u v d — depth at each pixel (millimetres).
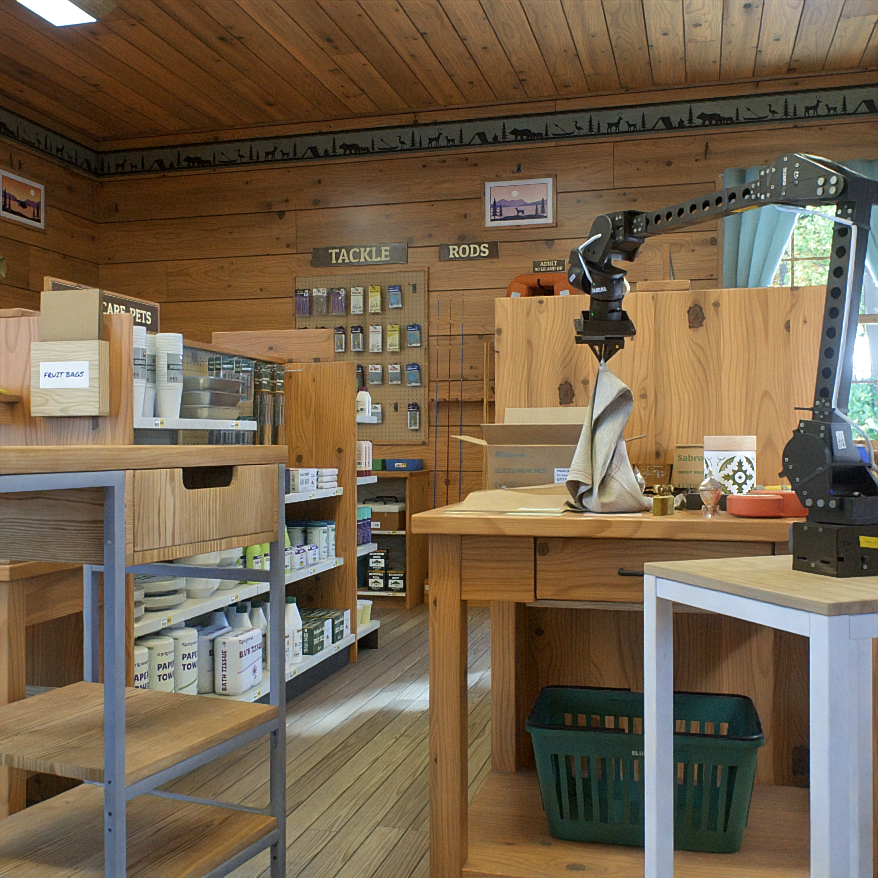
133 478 1556
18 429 2739
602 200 5848
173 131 6548
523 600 1748
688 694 2105
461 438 2163
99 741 1703
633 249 1735
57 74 5549
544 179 5922
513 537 1753
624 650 2317
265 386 4044
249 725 1841
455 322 6078
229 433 3712
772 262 5483
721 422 2261
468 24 4897
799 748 2218
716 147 5682
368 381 6201
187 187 6544
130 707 1919
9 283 5849
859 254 1314
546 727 1869
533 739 1899
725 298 2258
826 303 1338
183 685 2986
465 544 1775
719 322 2262
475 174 6045
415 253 6143
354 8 4710
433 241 6113
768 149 5610
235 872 2268
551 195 5912
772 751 2233
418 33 5003
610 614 2325
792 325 2221
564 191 5906
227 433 3695
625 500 1752
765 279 5491
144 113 6218
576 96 5872
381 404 6179
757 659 2241
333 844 2422
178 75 5571
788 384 2223
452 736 1776
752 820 1999
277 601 1935
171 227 6574
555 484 2023
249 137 6430
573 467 1758
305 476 4009
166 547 1626
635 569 1699
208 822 1908
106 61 5361
